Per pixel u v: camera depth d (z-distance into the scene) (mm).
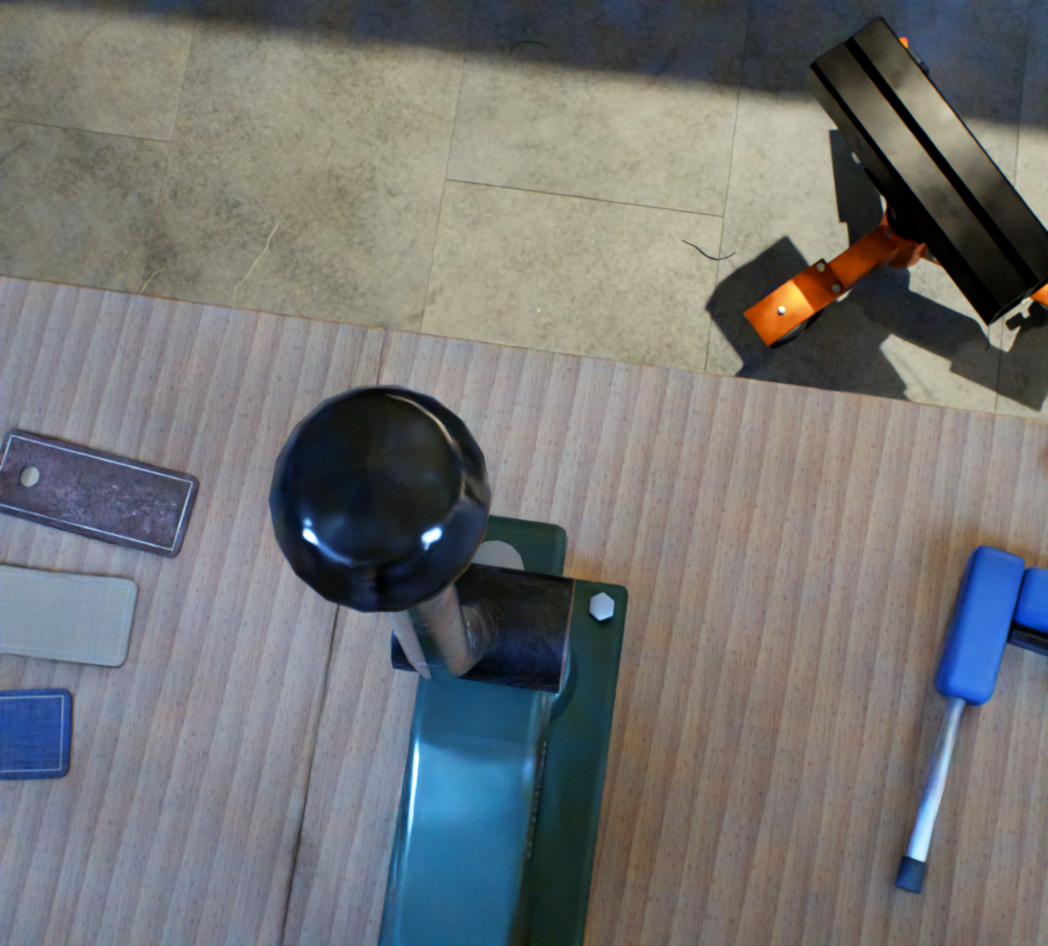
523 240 1870
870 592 905
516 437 929
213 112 1913
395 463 312
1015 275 1594
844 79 1642
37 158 1906
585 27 1926
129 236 1882
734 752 888
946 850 874
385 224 1878
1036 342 1830
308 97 1915
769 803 881
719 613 904
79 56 1933
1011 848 873
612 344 1841
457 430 324
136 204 1890
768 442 925
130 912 876
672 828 880
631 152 1891
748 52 1914
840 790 882
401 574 315
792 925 867
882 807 879
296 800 887
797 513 915
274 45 1930
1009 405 1815
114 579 913
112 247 1880
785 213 1870
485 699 642
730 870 874
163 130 1910
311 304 1859
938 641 898
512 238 1871
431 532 313
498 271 1863
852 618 902
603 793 884
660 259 1862
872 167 1654
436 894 652
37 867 883
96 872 881
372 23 1933
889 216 1748
